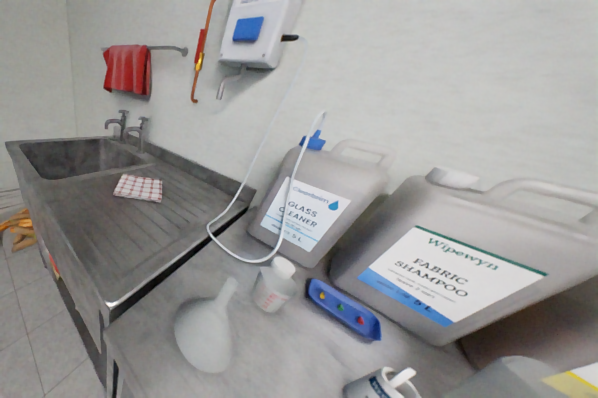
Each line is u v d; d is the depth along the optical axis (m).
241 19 0.467
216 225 0.529
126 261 0.386
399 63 0.379
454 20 0.328
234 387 0.238
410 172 0.404
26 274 1.232
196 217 0.562
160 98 0.867
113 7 0.939
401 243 0.318
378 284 0.352
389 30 0.378
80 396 0.801
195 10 0.648
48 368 0.861
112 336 0.266
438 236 0.288
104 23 1.022
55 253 0.602
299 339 0.301
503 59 0.307
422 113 0.375
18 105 1.318
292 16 0.450
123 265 0.376
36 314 1.042
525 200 0.323
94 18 1.075
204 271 0.389
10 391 0.784
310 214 0.402
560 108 0.286
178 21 0.704
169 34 0.746
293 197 0.417
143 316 0.295
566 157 0.292
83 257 0.369
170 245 0.436
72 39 1.321
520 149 0.315
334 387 0.254
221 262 0.417
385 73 0.395
